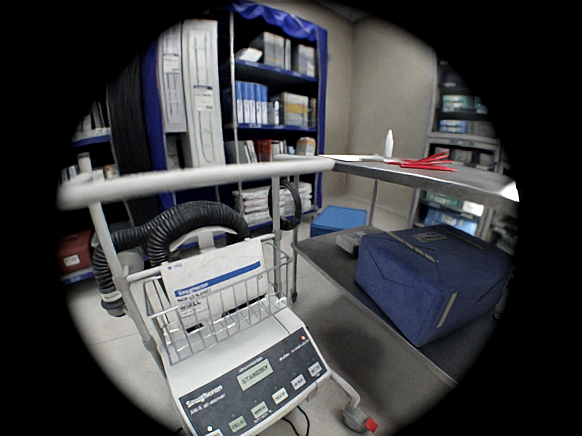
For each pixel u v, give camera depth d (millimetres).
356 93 3174
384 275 613
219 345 525
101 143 1453
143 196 1242
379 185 3130
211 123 1481
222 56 1816
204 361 479
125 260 489
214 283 498
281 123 1883
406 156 2611
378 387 771
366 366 865
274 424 655
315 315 1163
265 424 423
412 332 508
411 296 506
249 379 468
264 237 607
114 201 1653
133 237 493
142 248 1339
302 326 596
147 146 1194
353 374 834
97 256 450
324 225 1599
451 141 1465
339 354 930
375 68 2720
